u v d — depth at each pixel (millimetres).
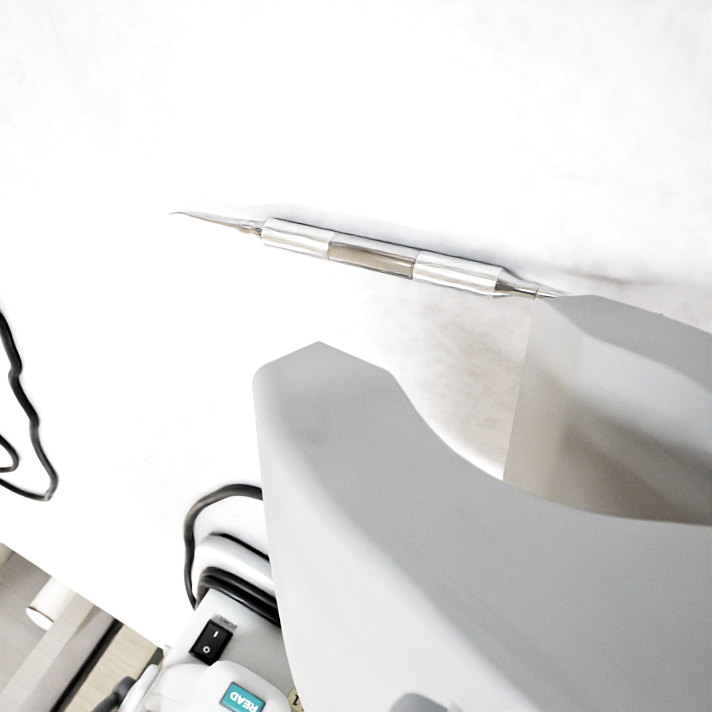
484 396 282
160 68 243
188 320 350
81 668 4487
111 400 468
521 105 190
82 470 605
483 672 87
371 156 226
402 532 103
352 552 104
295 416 132
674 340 138
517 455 189
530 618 91
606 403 144
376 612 104
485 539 101
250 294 310
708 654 85
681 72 166
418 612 94
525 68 183
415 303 264
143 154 279
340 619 118
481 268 230
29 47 268
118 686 526
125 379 434
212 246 299
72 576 958
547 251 219
